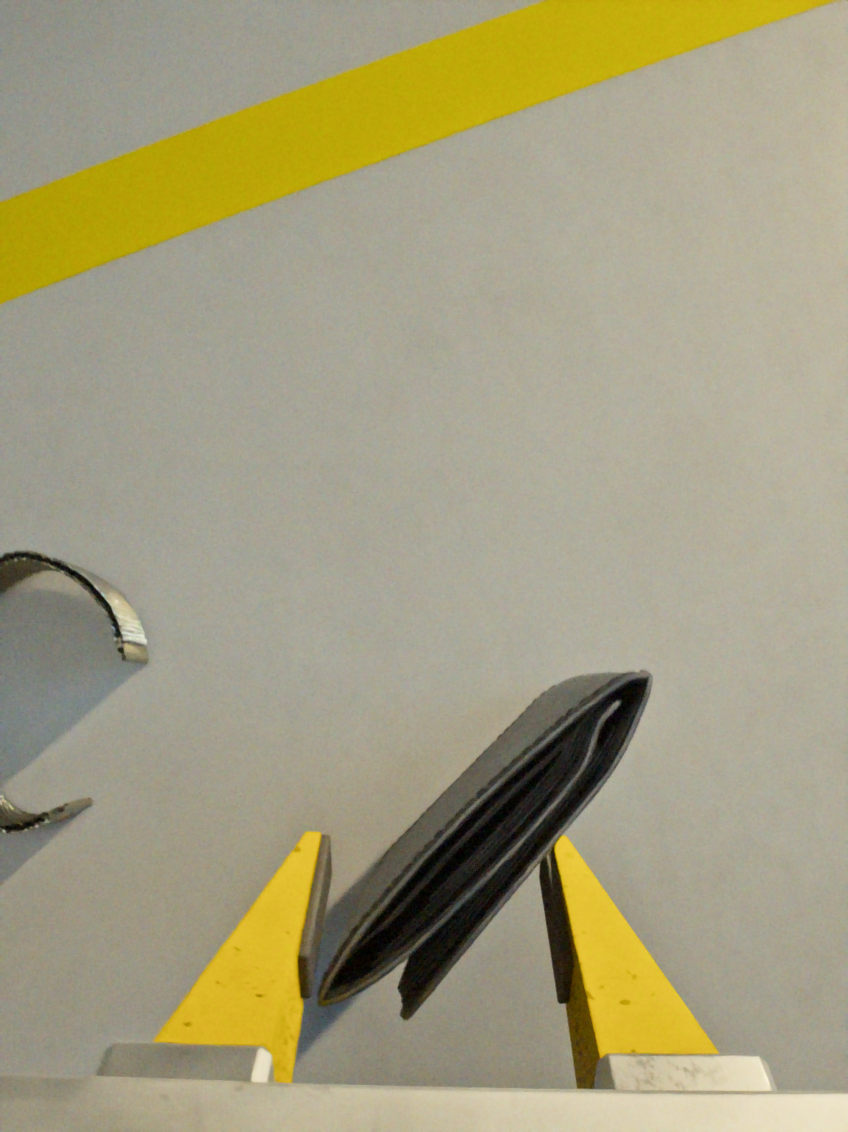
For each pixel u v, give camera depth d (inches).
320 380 10.98
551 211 11.16
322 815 10.08
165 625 10.58
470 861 6.33
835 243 10.84
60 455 11.04
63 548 10.83
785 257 10.85
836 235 10.86
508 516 10.53
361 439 10.81
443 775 10.07
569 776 6.04
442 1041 9.58
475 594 10.39
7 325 11.40
